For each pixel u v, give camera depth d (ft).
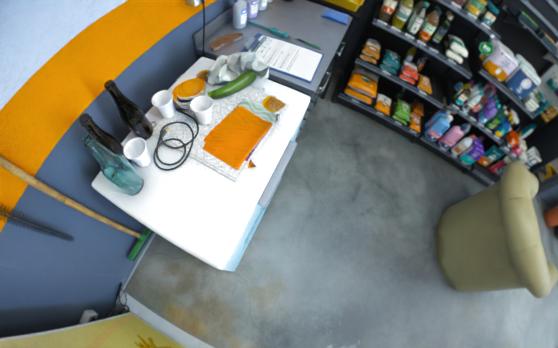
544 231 5.274
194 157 2.158
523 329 3.648
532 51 2.953
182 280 4.117
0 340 0.820
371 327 3.955
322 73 2.923
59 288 2.067
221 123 2.308
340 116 6.259
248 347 3.671
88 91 1.720
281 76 2.812
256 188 2.098
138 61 2.149
